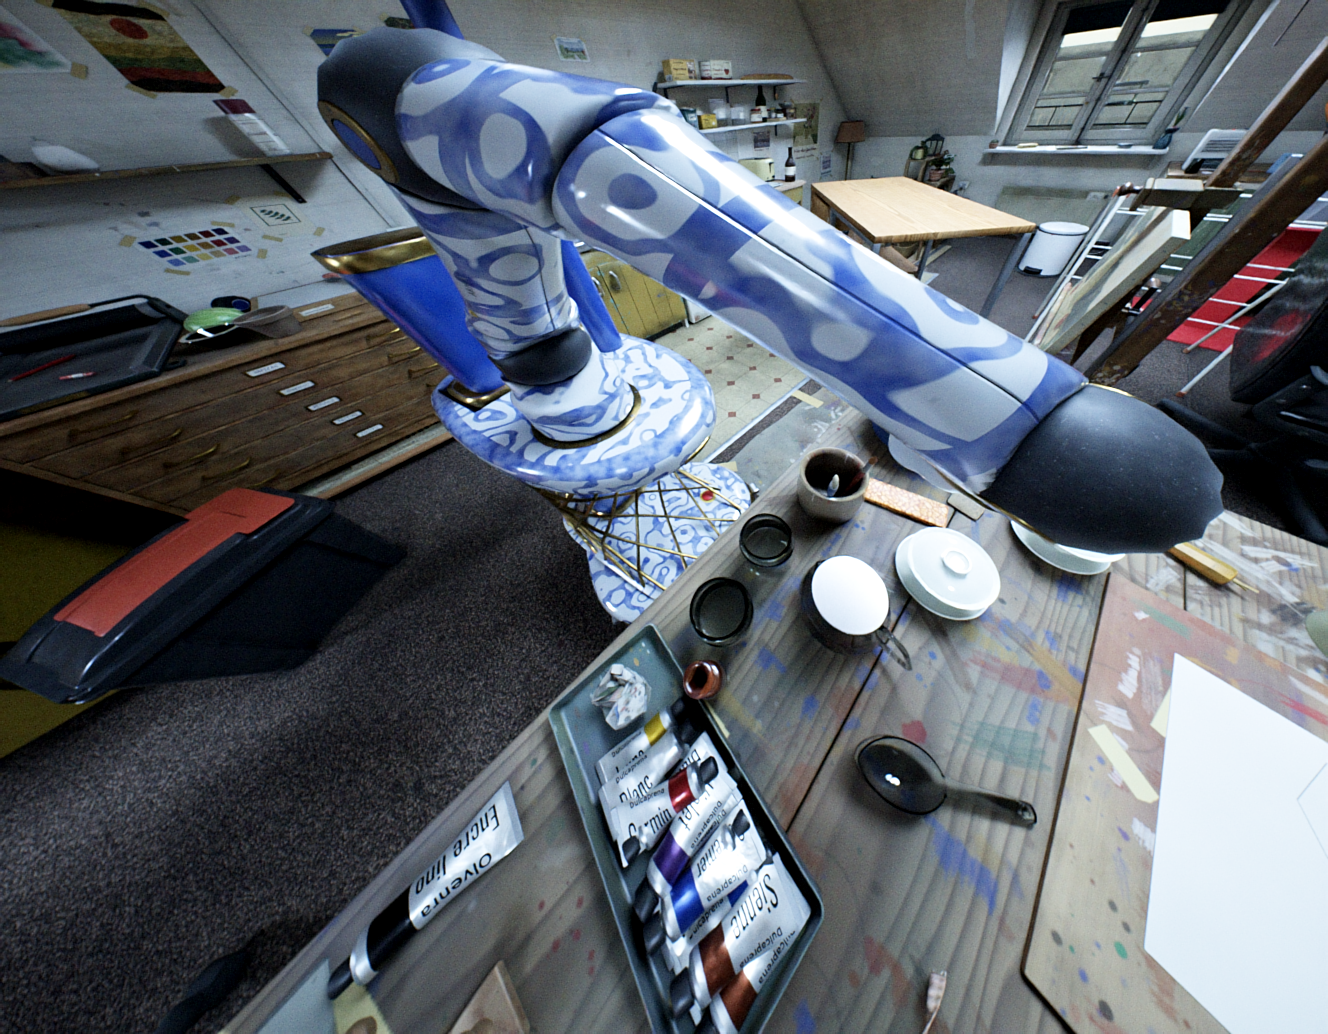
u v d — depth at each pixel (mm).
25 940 640
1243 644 408
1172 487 100
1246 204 588
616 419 508
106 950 627
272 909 650
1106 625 431
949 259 2992
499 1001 267
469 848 322
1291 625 425
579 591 1058
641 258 127
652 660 435
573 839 331
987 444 110
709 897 287
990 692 394
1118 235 2634
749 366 1927
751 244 113
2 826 753
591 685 420
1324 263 878
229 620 825
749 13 2215
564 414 452
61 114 959
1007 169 3022
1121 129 2522
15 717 778
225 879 680
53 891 681
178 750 831
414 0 335
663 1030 254
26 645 698
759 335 128
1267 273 1662
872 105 3113
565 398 453
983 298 2392
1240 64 1858
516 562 1140
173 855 707
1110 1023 249
